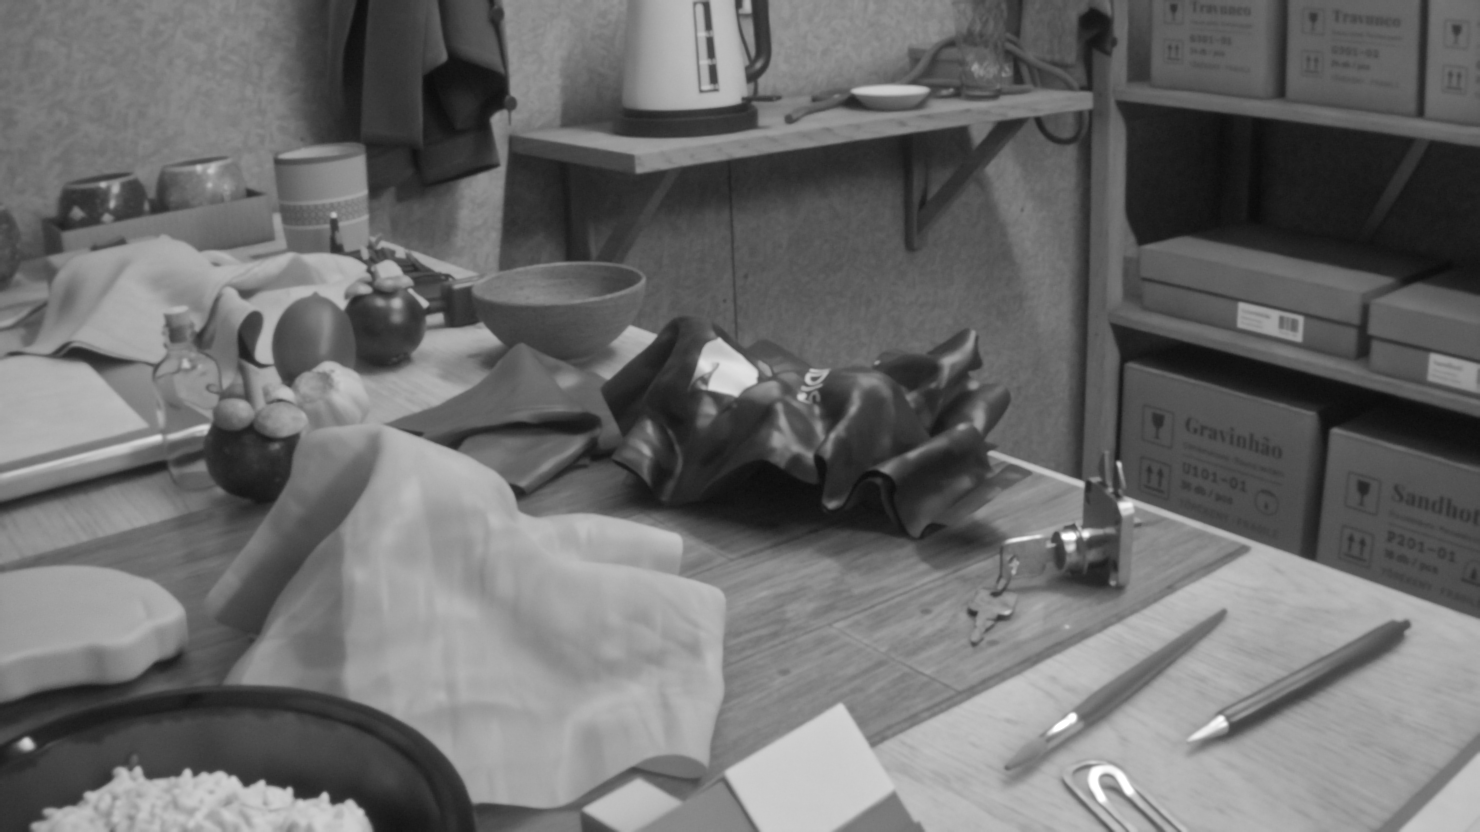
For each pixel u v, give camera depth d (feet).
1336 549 7.334
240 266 3.380
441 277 4.042
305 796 1.275
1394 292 6.912
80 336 3.084
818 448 2.121
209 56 4.961
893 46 7.056
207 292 3.278
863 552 2.130
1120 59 7.715
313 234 4.149
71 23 4.604
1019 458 8.413
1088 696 1.656
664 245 6.464
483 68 5.264
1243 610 1.897
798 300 7.043
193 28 4.896
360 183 4.199
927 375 2.383
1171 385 7.997
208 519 2.327
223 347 3.141
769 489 2.386
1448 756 1.507
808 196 6.931
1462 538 6.693
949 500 2.201
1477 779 1.436
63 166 4.710
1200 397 7.850
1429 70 6.367
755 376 2.426
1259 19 7.069
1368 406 7.694
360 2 5.103
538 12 5.785
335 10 4.941
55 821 1.126
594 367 3.124
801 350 7.130
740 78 5.575
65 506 2.415
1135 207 8.595
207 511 2.362
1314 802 1.451
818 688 1.747
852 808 0.992
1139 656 1.794
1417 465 6.830
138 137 4.864
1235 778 1.510
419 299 3.491
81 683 1.711
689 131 5.441
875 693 1.729
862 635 1.877
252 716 1.269
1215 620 1.853
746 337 6.889
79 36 4.634
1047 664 1.790
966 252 7.723
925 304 7.612
